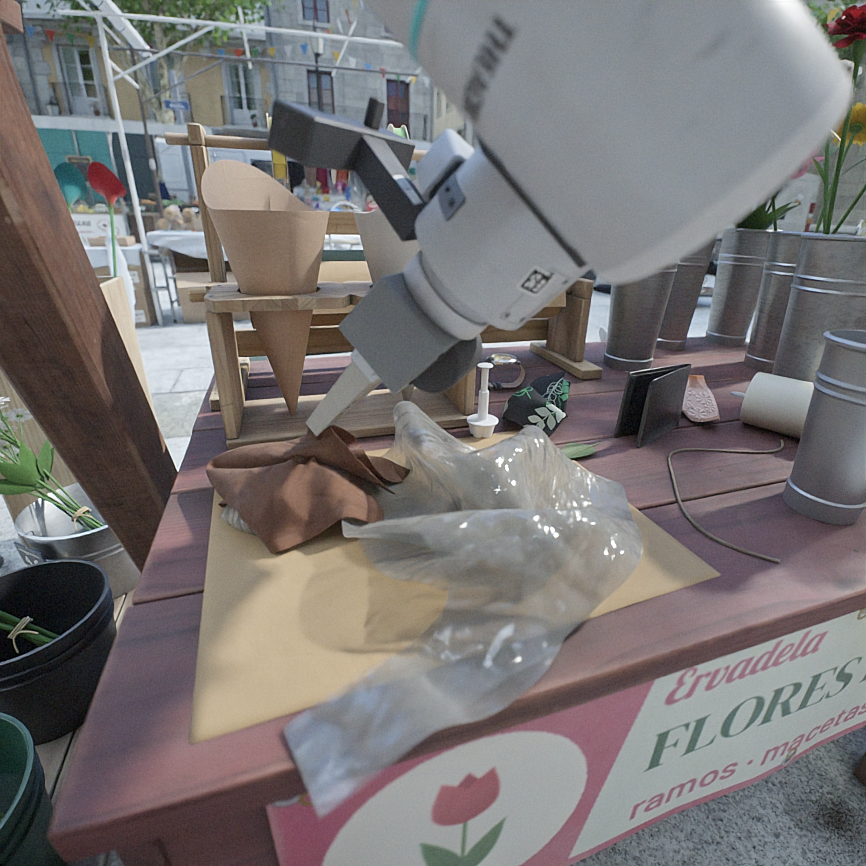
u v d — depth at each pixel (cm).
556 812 38.3
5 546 145.2
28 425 114.0
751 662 39.0
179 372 302.1
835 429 42.2
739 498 48.6
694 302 99.8
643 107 13.7
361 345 32.1
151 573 36.0
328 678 28.4
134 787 22.6
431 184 29.6
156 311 408.4
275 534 38.2
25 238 34.6
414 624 32.4
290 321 53.8
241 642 30.5
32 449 116.3
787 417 60.5
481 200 25.5
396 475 49.8
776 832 82.4
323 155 27.7
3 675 63.6
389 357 31.6
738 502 47.9
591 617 33.4
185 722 25.7
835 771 92.1
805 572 38.4
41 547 88.3
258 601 33.8
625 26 12.9
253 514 38.2
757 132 13.5
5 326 38.5
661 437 61.8
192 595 34.1
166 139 61.7
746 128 13.5
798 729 47.8
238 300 48.2
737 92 13.2
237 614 32.6
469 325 31.3
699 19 12.7
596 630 32.4
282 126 26.5
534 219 24.7
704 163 14.0
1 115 31.9
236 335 76.3
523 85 14.7
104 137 935.6
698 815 84.9
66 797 22.0
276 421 59.0
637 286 81.4
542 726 32.7
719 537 42.4
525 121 15.5
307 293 53.6
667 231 15.5
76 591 83.4
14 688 64.7
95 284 45.8
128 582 99.6
